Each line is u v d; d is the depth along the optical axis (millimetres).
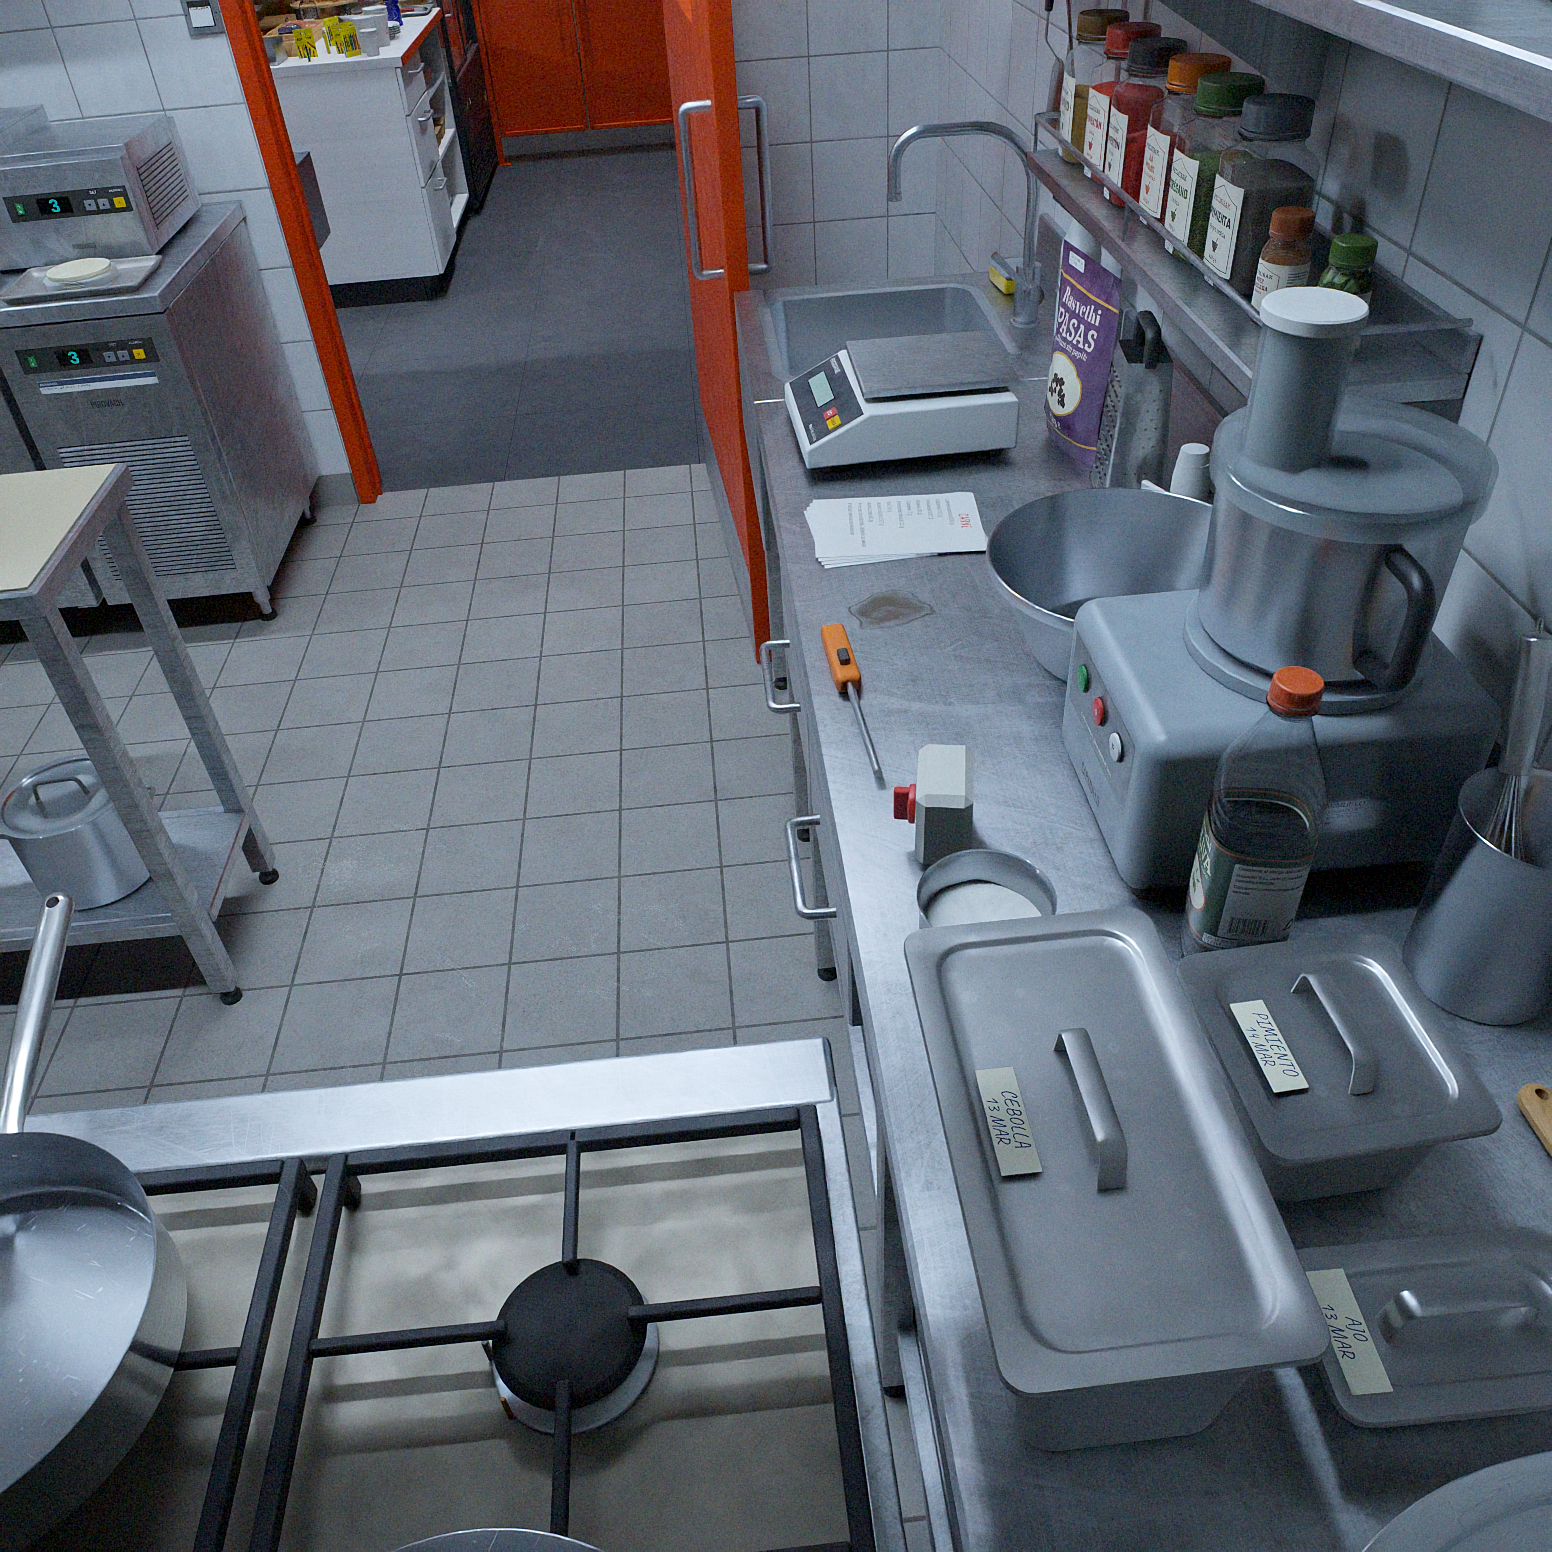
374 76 4572
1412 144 1144
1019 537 1398
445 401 4289
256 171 3123
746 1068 1005
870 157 3237
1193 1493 721
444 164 5838
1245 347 1161
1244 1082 818
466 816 2599
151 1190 921
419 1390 836
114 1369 802
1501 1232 763
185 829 2305
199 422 2798
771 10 3002
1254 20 1248
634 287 5097
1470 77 637
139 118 2864
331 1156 930
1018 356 2034
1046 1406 681
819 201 3297
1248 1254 678
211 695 2990
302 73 4541
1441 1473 720
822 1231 863
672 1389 829
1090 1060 746
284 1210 896
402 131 4699
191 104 3013
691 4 2321
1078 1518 714
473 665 3029
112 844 2107
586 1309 841
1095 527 1434
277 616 3254
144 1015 2223
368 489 3692
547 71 6527
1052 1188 716
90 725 1821
